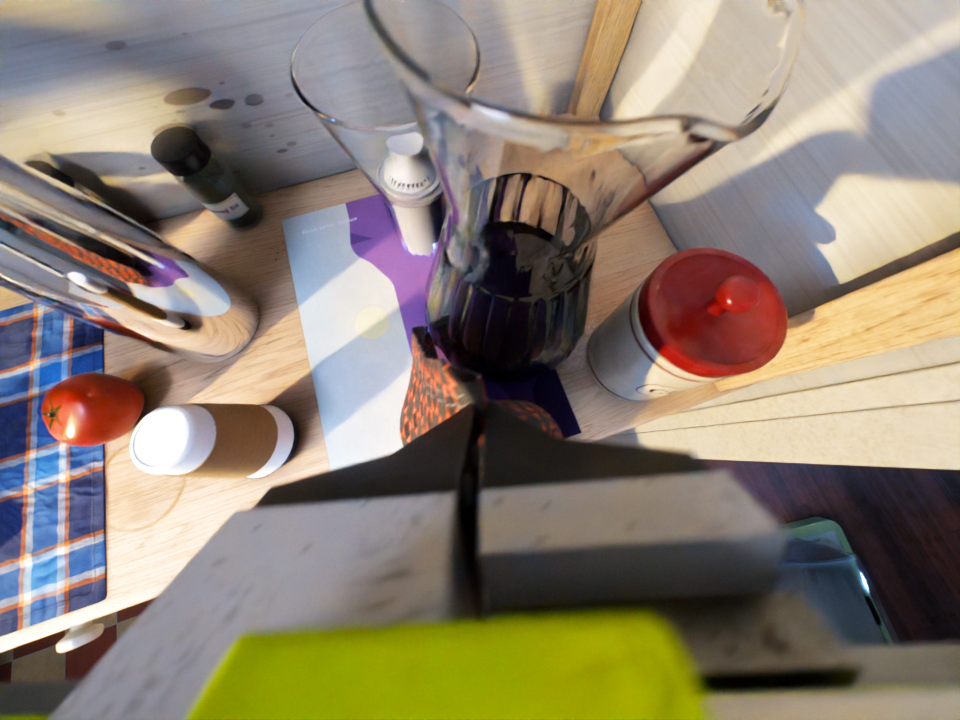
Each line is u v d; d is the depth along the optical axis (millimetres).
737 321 212
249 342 342
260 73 291
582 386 328
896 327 186
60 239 191
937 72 171
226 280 314
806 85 223
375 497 57
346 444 312
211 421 227
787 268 270
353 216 384
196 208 389
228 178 333
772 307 214
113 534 292
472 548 65
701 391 327
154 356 338
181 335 278
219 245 375
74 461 308
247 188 386
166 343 279
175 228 381
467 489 62
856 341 206
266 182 387
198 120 309
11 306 354
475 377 110
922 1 169
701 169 317
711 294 217
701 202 328
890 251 209
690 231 351
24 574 282
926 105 178
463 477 63
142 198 359
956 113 170
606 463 57
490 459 64
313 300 354
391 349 339
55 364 334
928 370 206
